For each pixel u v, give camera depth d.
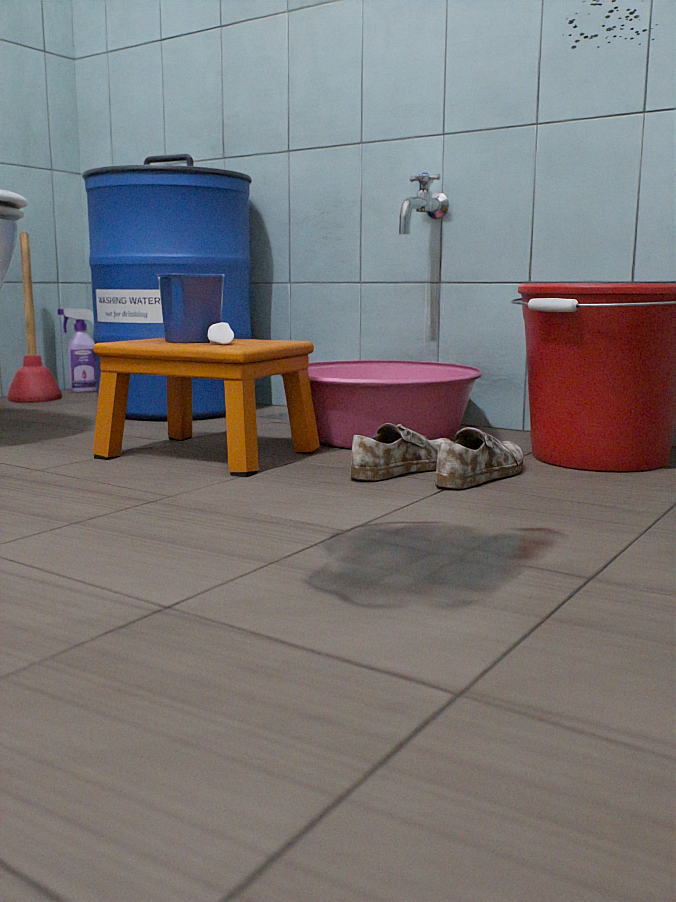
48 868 0.437
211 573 0.883
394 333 1.888
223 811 0.484
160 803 0.492
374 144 1.843
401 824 0.473
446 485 1.240
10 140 2.195
